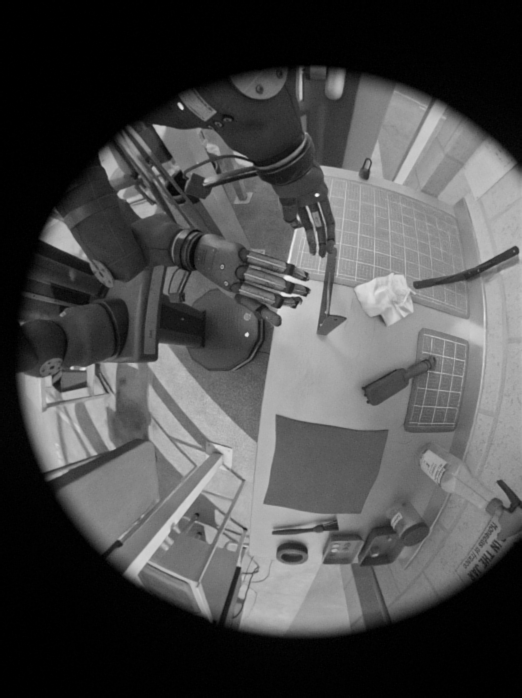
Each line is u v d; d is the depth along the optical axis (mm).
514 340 257
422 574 246
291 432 389
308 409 394
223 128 59
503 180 195
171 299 242
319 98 548
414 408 390
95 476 279
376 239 407
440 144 311
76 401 876
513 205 197
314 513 382
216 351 1043
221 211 693
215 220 762
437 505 342
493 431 273
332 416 393
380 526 378
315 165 118
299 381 396
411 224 411
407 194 420
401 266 405
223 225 809
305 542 376
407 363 398
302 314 402
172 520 535
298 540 376
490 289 329
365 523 379
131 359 297
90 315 211
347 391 395
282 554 366
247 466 1263
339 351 399
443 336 397
